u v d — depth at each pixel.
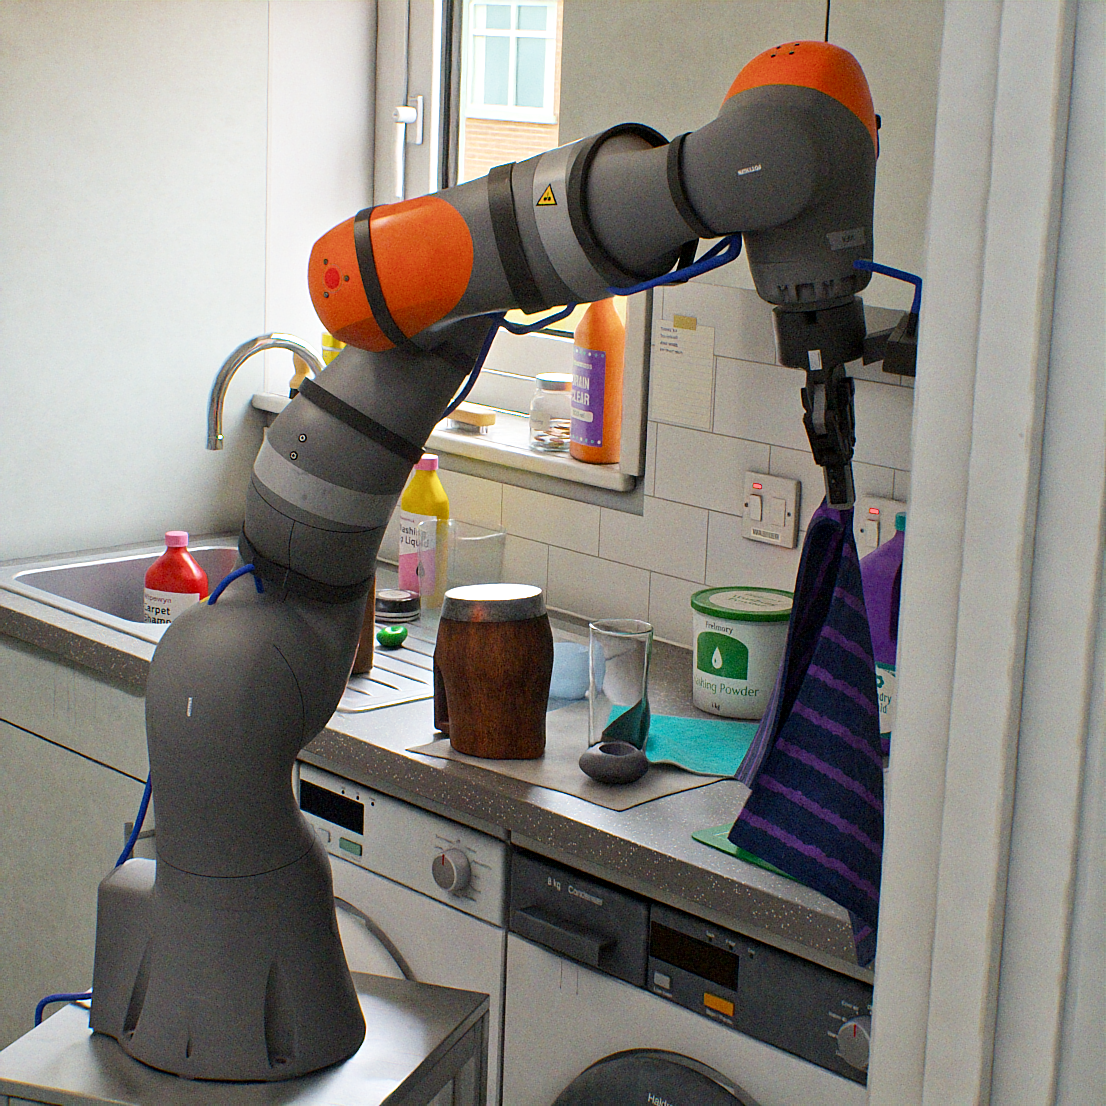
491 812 2.580
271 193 3.773
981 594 1.070
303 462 2.185
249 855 2.266
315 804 2.923
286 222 3.802
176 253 3.675
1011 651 1.062
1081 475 1.037
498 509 3.449
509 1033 2.711
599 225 2.005
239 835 2.256
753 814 2.038
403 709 2.863
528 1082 2.696
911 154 2.432
